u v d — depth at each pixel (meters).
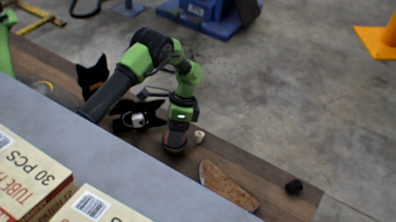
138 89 2.402
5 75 0.511
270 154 2.106
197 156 0.968
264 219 0.853
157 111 1.073
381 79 2.705
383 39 3.016
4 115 0.459
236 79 2.562
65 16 2.944
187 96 0.881
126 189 0.398
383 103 2.513
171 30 2.930
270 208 0.875
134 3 3.165
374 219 1.866
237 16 3.056
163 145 0.984
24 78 1.104
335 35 3.088
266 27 3.085
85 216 0.308
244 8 2.914
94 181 0.402
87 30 2.831
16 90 0.492
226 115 2.301
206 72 2.589
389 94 2.588
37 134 0.442
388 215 1.884
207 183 0.897
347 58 2.861
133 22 2.966
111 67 2.539
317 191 0.921
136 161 0.426
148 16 3.050
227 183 0.901
